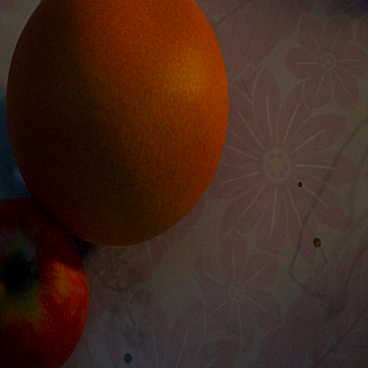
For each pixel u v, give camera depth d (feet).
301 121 1.485
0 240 1.196
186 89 1.149
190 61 1.164
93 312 1.370
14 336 1.165
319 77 1.511
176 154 1.150
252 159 1.460
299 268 1.406
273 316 1.381
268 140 1.472
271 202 1.438
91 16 1.144
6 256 1.199
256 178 1.450
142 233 1.213
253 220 1.427
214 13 1.540
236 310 1.381
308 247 1.418
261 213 1.432
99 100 1.113
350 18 1.549
